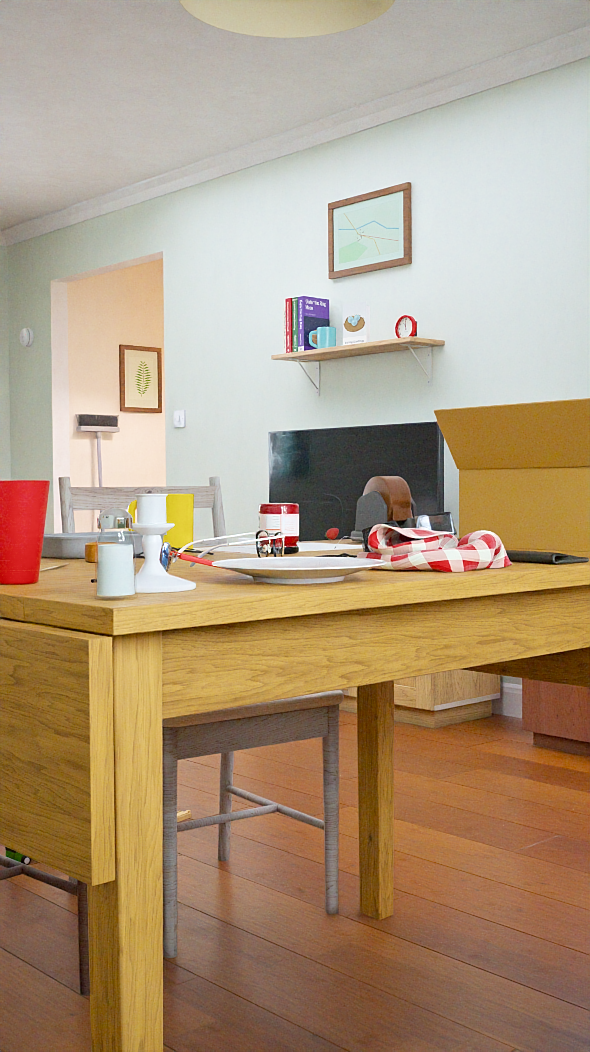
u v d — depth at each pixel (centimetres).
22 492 128.1
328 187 498.0
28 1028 185.2
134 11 378.2
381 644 134.3
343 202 488.3
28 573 129.9
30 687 110.0
